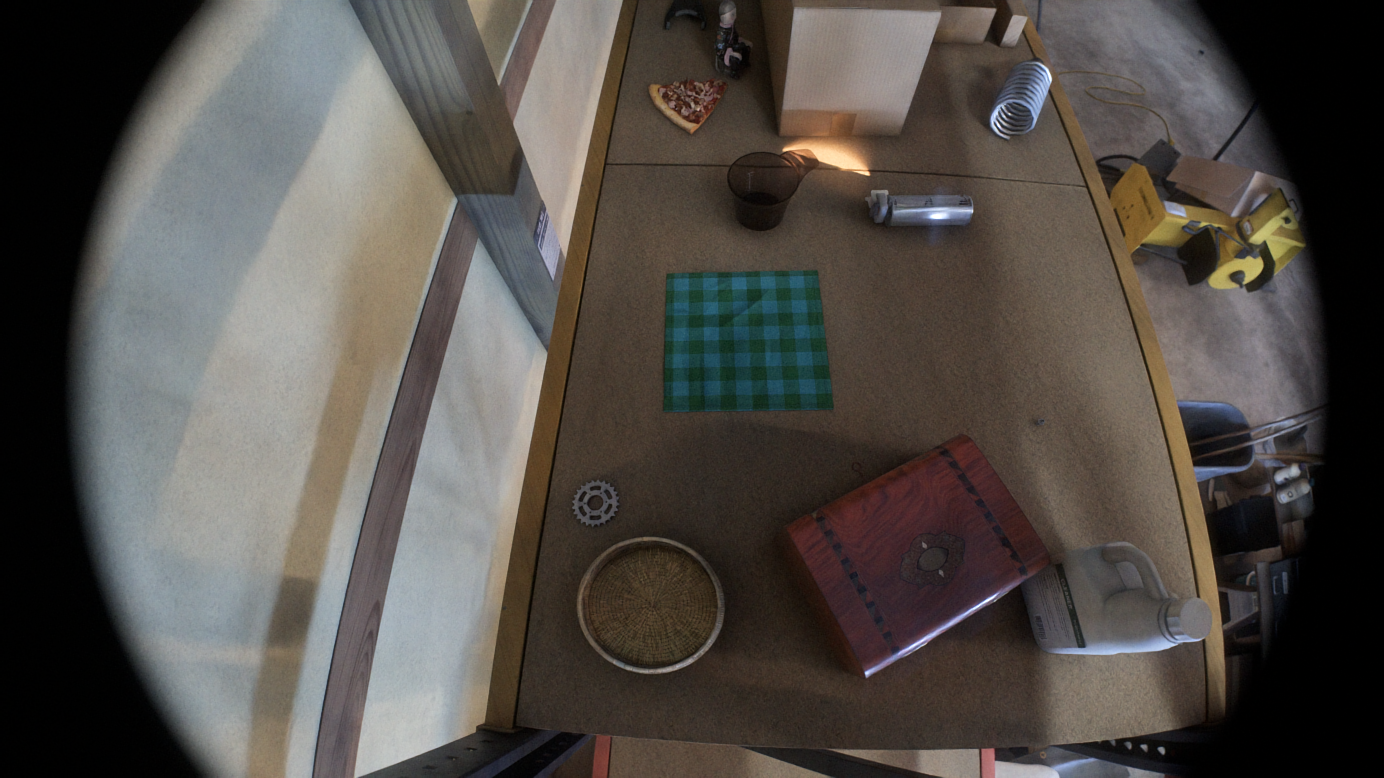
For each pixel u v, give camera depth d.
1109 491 0.807
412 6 0.826
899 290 0.967
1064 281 0.968
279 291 0.741
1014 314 0.941
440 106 1.019
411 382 1.108
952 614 0.626
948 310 0.948
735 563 0.785
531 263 1.490
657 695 0.716
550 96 1.867
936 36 1.247
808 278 0.982
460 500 1.355
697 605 0.758
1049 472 0.823
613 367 0.921
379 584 1.004
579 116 2.243
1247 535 2.157
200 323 0.608
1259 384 2.803
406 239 1.067
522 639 0.747
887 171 1.089
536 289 1.608
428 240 1.151
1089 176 1.074
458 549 1.348
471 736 0.644
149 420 0.538
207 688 0.596
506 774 0.741
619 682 0.724
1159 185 3.444
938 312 0.947
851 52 0.950
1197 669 0.688
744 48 1.190
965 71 1.219
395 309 1.045
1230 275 2.756
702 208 1.057
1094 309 0.942
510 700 0.714
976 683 0.706
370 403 0.978
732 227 1.036
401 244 1.051
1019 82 1.082
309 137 0.770
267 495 0.730
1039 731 0.675
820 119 1.089
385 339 1.017
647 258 1.012
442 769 0.490
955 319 0.940
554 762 0.781
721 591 0.732
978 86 1.196
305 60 0.736
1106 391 0.876
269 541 0.732
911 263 0.991
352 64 0.846
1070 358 0.903
